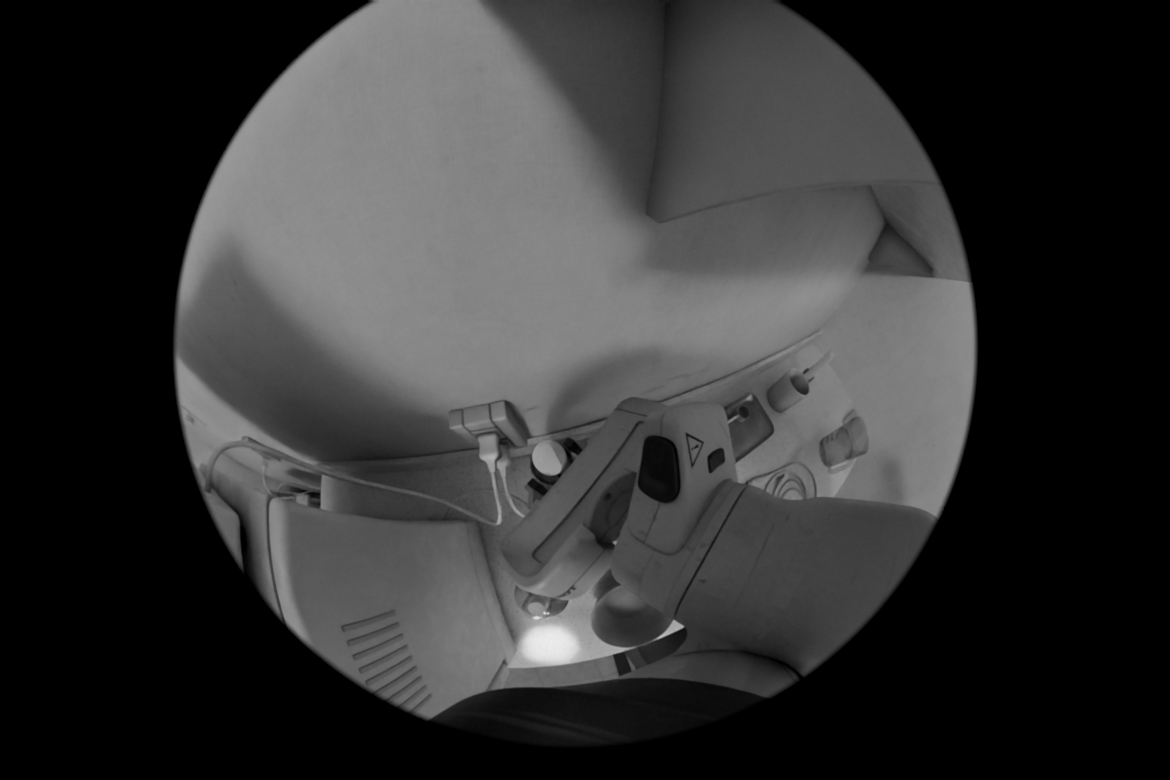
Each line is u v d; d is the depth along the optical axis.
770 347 0.406
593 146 0.082
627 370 0.264
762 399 0.447
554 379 0.235
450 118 0.055
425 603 0.091
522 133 0.070
